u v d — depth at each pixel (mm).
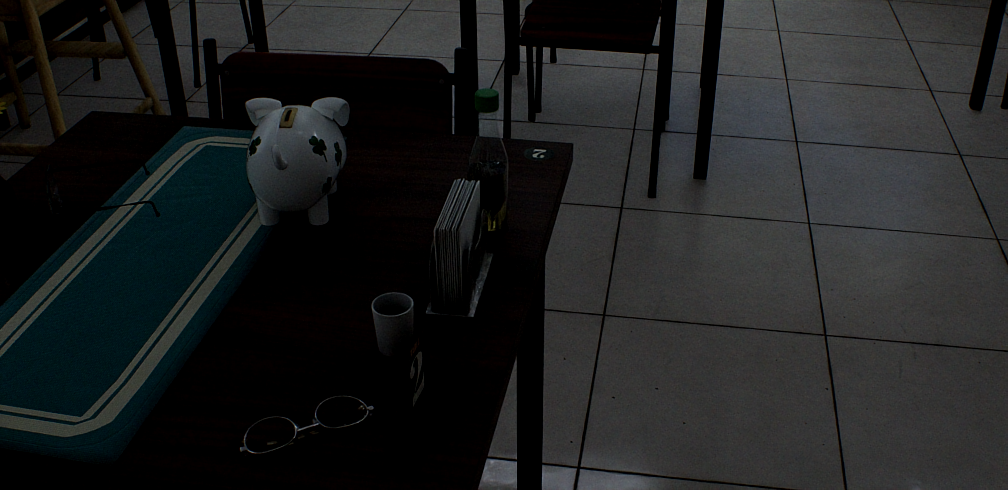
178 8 4382
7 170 3092
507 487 1945
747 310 2431
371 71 1629
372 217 1335
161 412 1009
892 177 3000
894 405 2129
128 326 1130
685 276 2557
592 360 2275
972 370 2223
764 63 3767
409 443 957
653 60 3790
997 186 2952
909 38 4011
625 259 2626
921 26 4135
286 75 1653
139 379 1050
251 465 946
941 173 3022
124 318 1143
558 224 2778
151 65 3813
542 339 1654
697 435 2063
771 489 1930
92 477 930
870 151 3147
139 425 989
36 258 1257
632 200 2888
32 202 1381
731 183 2970
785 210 2835
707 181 2981
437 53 3864
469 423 995
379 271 1226
